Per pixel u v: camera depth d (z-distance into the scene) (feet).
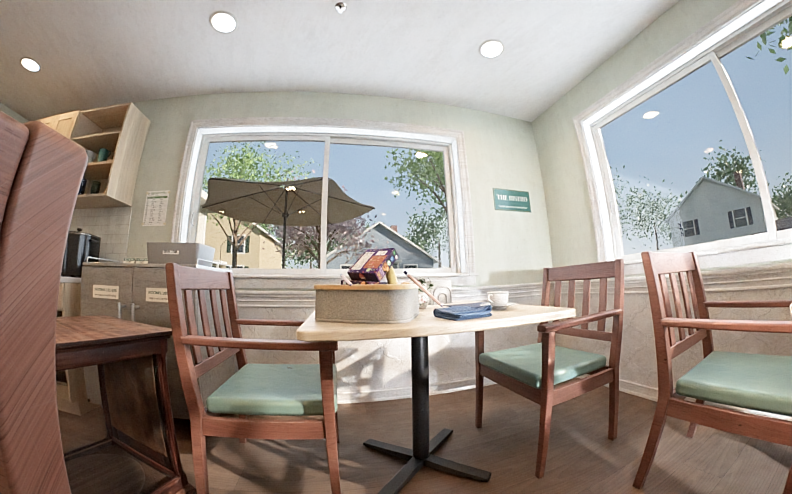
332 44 5.171
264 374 3.456
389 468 3.391
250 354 5.579
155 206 5.490
